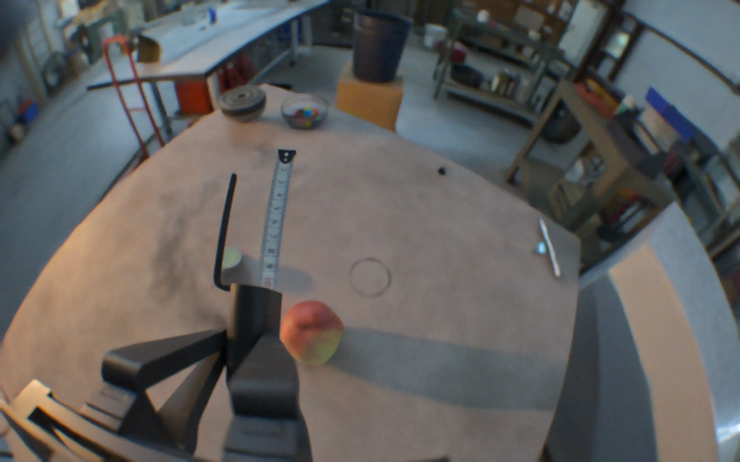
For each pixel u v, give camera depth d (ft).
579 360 2.190
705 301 1.206
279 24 4.041
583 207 3.307
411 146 2.091
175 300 1.175
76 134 5.285
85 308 0.989
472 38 12.385
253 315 0.390
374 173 1.857
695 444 0.661
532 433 1.041
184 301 1.184
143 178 1.560
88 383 0.780
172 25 12.350
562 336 1.373
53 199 3.881
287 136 1.962
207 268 1.306
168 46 3.398
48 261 3.101
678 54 5.170
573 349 2.266
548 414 1.100
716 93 3.625
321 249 1.479
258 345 0.331
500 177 6.238
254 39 3.481
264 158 1.801
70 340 0.854
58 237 3.450
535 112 7.672
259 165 1.758
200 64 2.863
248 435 0.176
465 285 1.484
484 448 0.997
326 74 7.958
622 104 2.776
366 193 1.746
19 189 3.671
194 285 1.241
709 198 4.160
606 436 1.741
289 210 1.589
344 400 1.078
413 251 1.558
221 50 3.174
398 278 1.452
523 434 1.038
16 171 3.963
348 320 1.289
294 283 1.349
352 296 1.360
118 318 1.033
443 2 11.851
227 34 3.666
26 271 2.746
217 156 1.760
